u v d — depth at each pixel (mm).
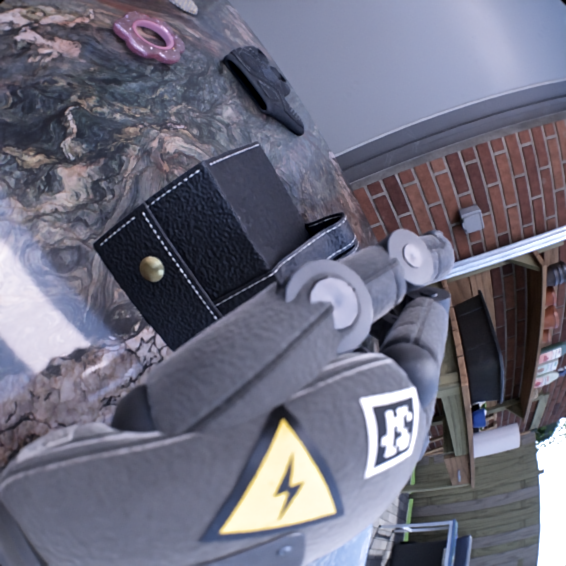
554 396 1446
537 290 887
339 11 725
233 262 149
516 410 1461
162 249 138
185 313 153
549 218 836
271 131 379
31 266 103
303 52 866
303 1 723
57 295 112
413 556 1941
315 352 57
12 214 96
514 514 1877
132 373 136
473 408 987
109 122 156
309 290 64
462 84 773
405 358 64
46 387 95
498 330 1247
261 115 368
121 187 159
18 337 90
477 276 1065
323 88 945
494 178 840
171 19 242
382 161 1039
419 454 63
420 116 912
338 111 991
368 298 70
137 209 130
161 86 208
